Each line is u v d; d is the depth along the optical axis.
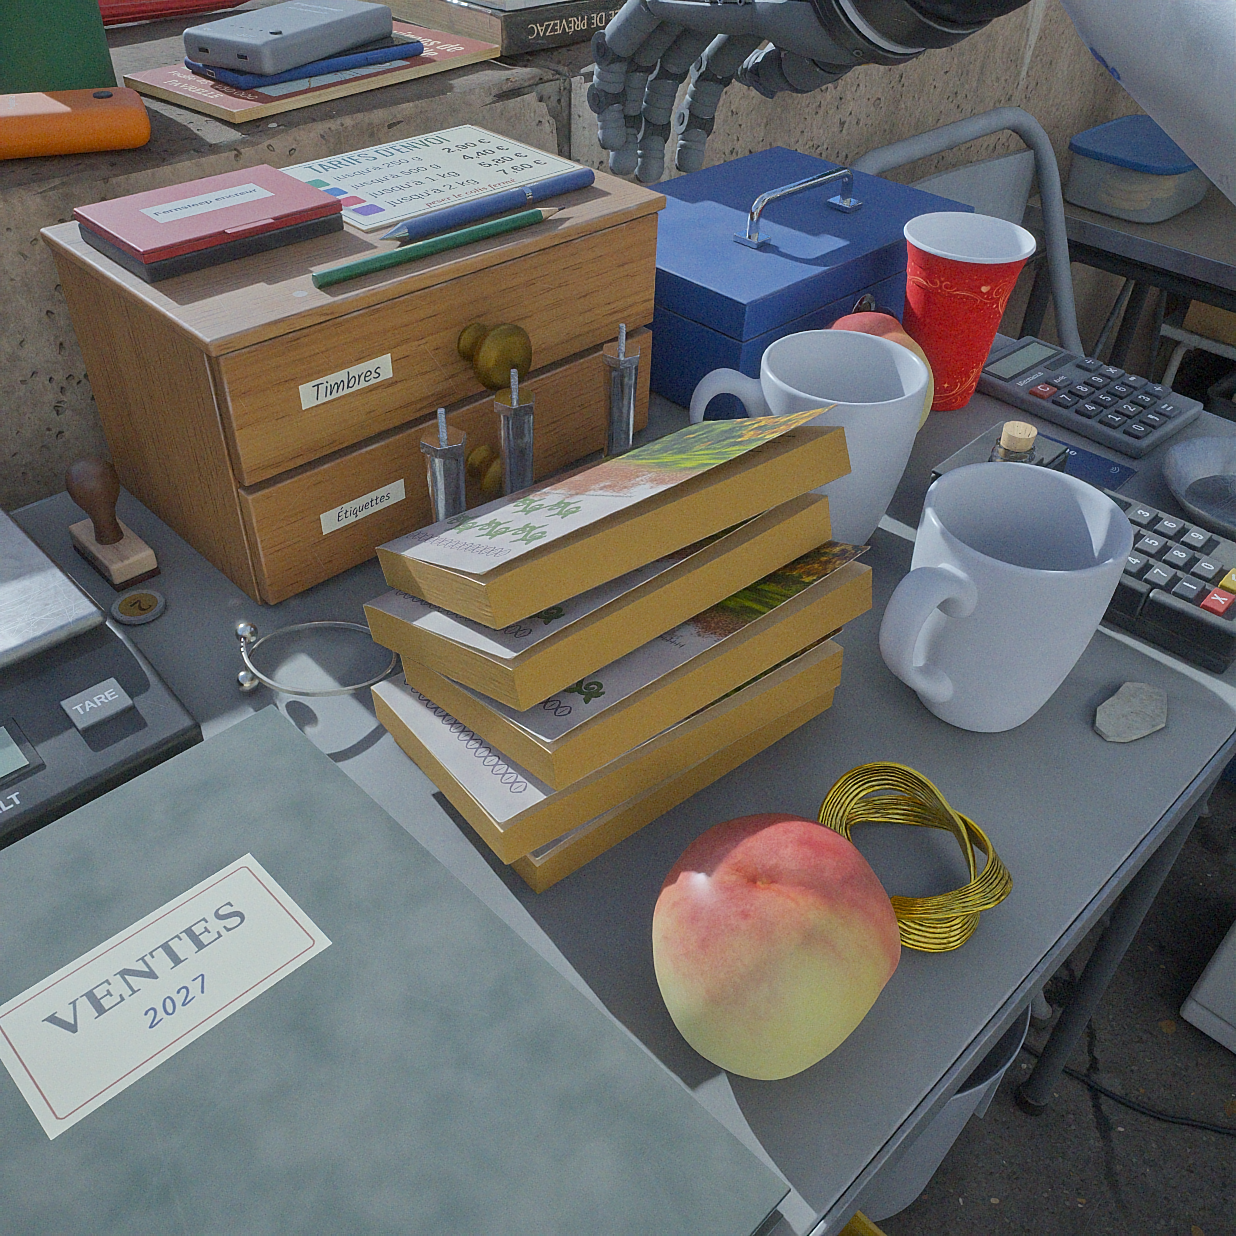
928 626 0.486
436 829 0.462
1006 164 1.181
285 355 0.497
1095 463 0.700
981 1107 0.946
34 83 0.699
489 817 0.409
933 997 0.409
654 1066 0.364
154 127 0.698
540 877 0.433
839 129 1.102
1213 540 0.592
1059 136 1.434
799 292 0.694
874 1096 0.379
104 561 0.570
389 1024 0.373
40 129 0.631
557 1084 0.358
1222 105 0.246
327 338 0.509
